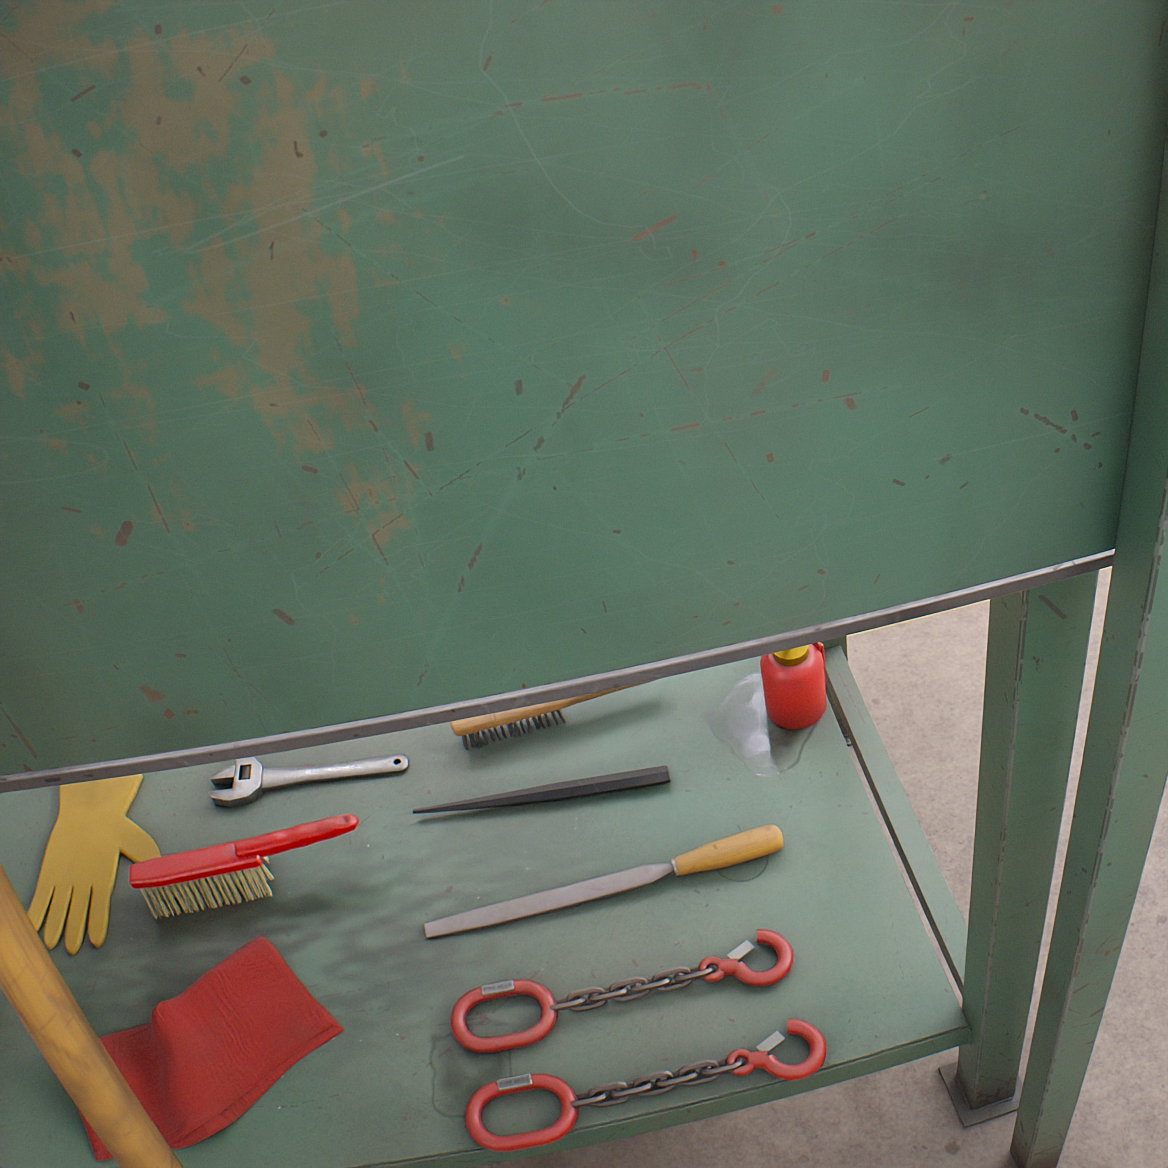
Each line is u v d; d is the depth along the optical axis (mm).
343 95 375
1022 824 840
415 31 374
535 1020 1039
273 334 407
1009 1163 1092
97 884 1092
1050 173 491
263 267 393
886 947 1135
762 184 448
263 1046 967
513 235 423
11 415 379
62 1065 313
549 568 504
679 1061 1014
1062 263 516
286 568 456
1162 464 554
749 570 543
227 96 360
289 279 399
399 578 479
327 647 483
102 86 341
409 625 493
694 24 408
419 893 1155
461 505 472
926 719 1643
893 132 456
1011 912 910
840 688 1446
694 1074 989
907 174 468
